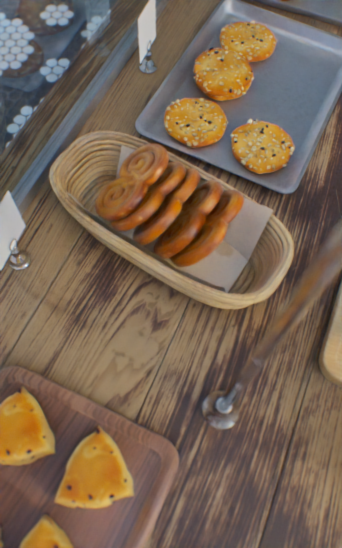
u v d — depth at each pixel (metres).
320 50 0.811
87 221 0.546
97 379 0.550
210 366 0.563
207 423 0.535
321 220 0.662
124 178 0.568
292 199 0.675
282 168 0.696
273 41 0.797
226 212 0.517
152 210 0.520
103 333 0.574
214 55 0.755
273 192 0.678
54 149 0.664
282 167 0.688
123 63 0.764
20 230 0.585
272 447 0.527
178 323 0.585
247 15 0.831
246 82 0.743
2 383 0.523
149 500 0.481
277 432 0.534
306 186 0.686
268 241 0.578
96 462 0.454
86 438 0.472
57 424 0.510
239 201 0.522
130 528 0.471
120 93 0.747
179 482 0.506
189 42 0.806
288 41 0.817
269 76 0.777
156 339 0.574
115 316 0.584
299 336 0.585
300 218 0.661
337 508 0.503
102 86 0.723
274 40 0.799
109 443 0.471
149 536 0.483
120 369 0.556
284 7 0.842
